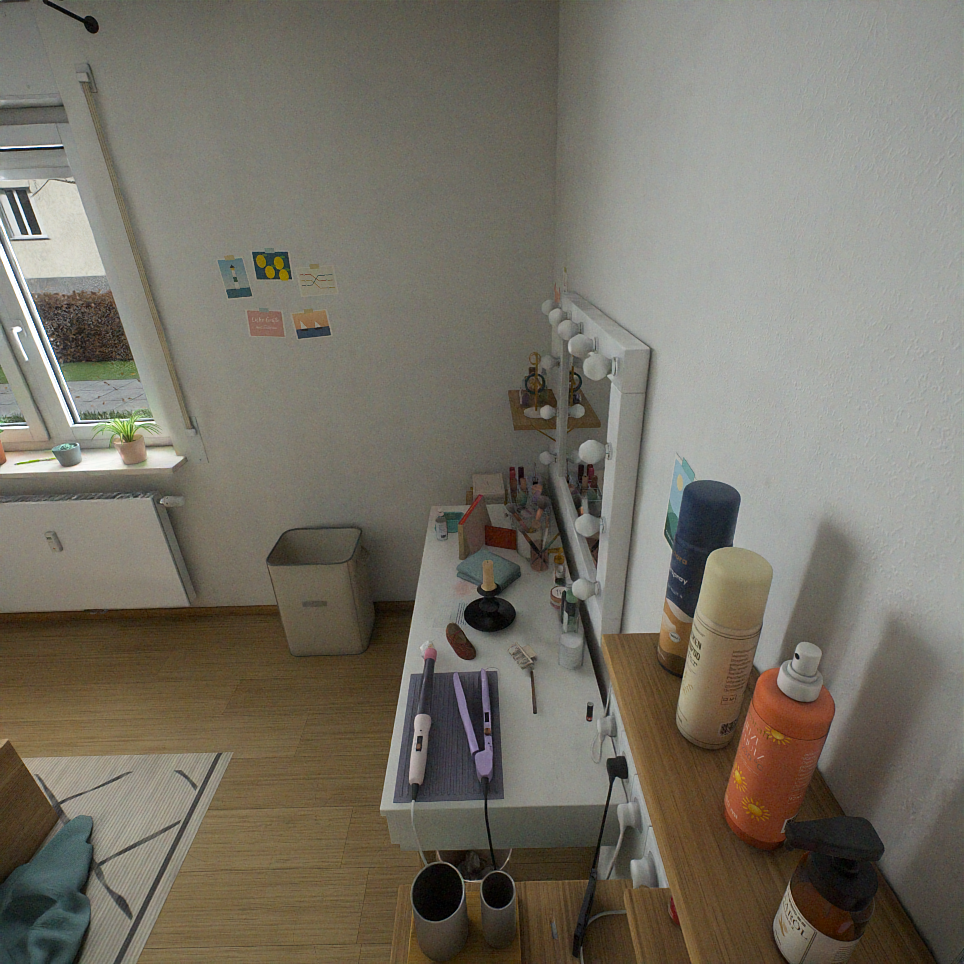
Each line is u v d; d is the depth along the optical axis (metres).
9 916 1.514
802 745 0.336
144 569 2.462
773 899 0.362
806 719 0.328
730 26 0.558
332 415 2.245
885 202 0.353
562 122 1.666
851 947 0.299
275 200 1.883
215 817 1.787
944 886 0.324
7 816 1.609
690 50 0.663
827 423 0.421
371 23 1.663
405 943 0.836
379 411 2.237
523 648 1.369
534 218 1.911
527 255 1.966
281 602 2.298
